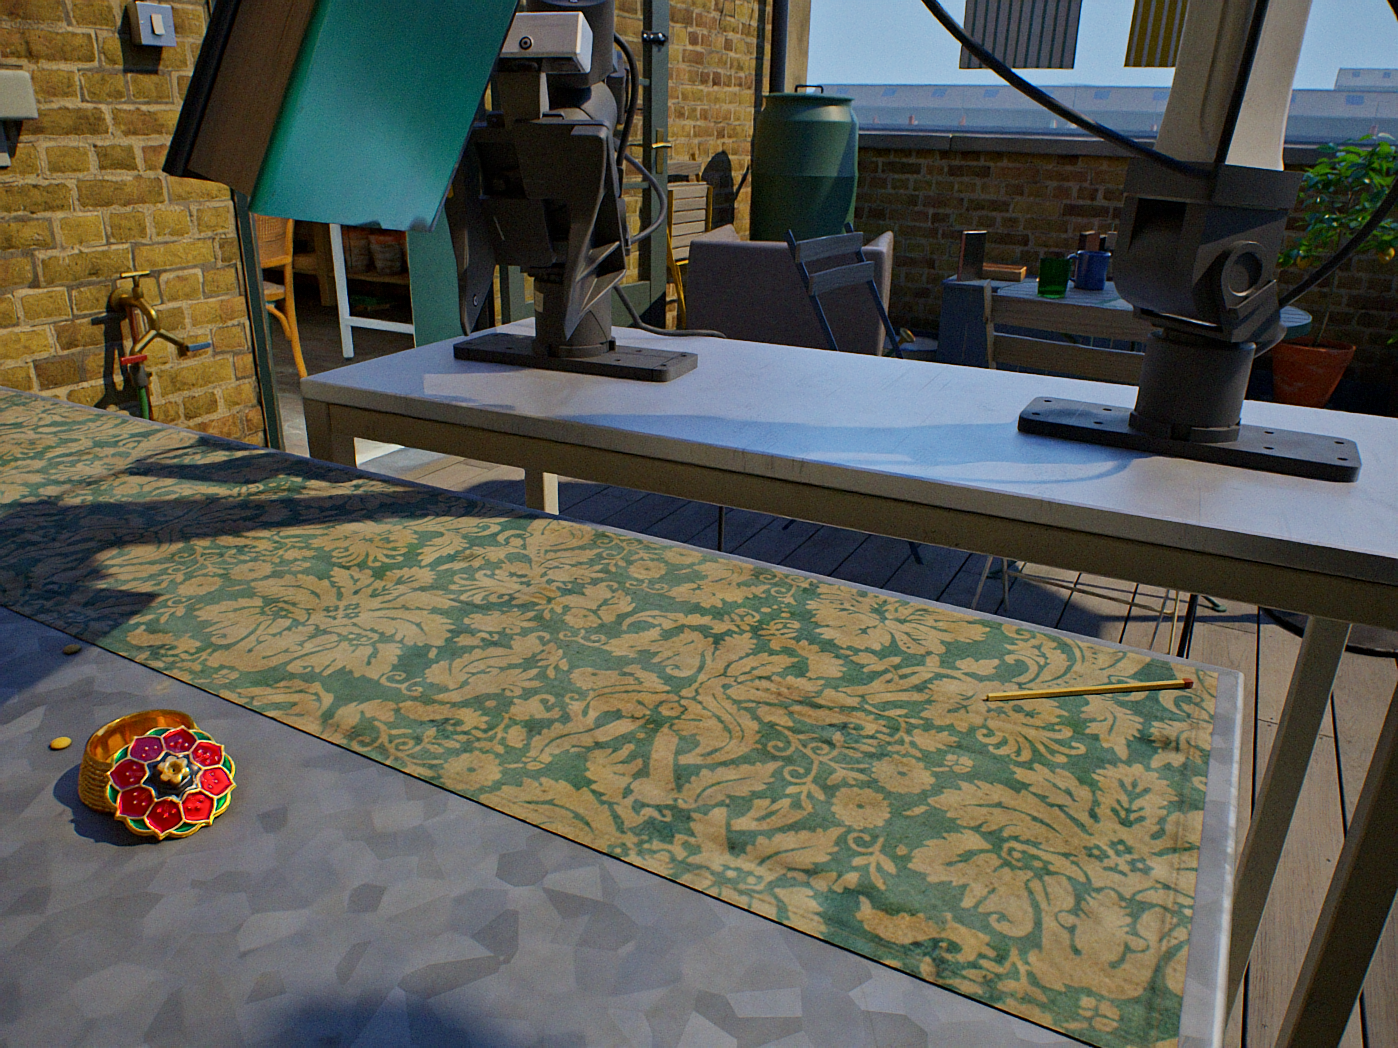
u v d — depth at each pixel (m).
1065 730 0.398
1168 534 0.517
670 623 0.479
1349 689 2.120
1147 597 2.534
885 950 0.289
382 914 0.299
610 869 0.320
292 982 0.274
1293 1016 0.581
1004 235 4.795
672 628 0.474
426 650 0.449
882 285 3.423
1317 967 0.558
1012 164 4.679
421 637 0.460
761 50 4.816
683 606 0.496
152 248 2.330
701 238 3.570
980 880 0.317
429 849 0.326
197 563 0.531
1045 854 0.329
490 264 0.661
